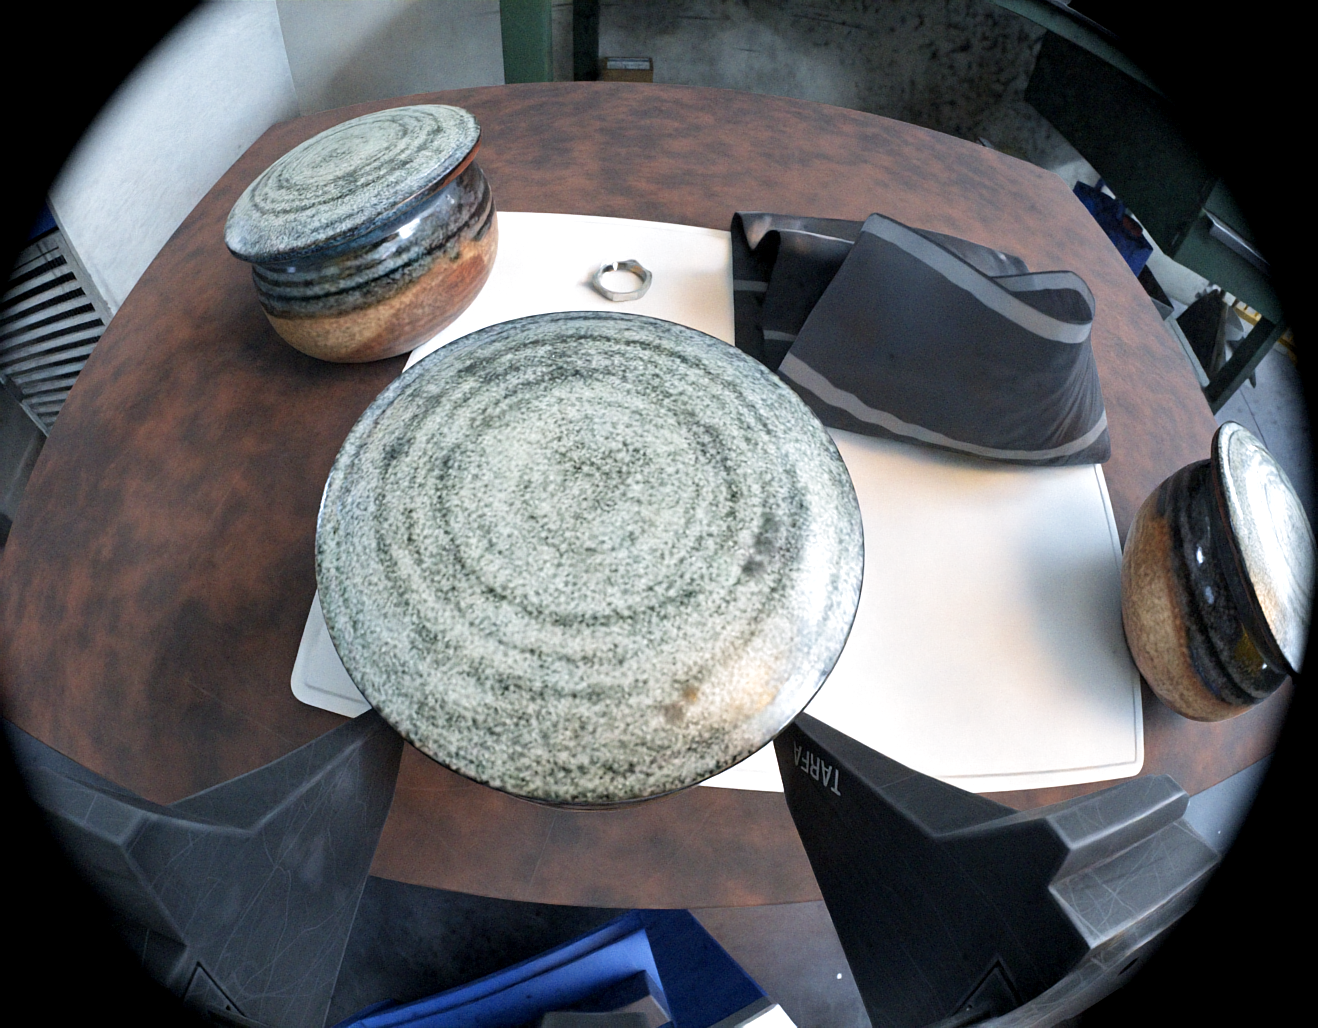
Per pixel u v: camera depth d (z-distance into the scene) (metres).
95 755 0.147
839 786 0.092
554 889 0.149
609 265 0.262
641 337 0.128
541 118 0.356
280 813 0.067
